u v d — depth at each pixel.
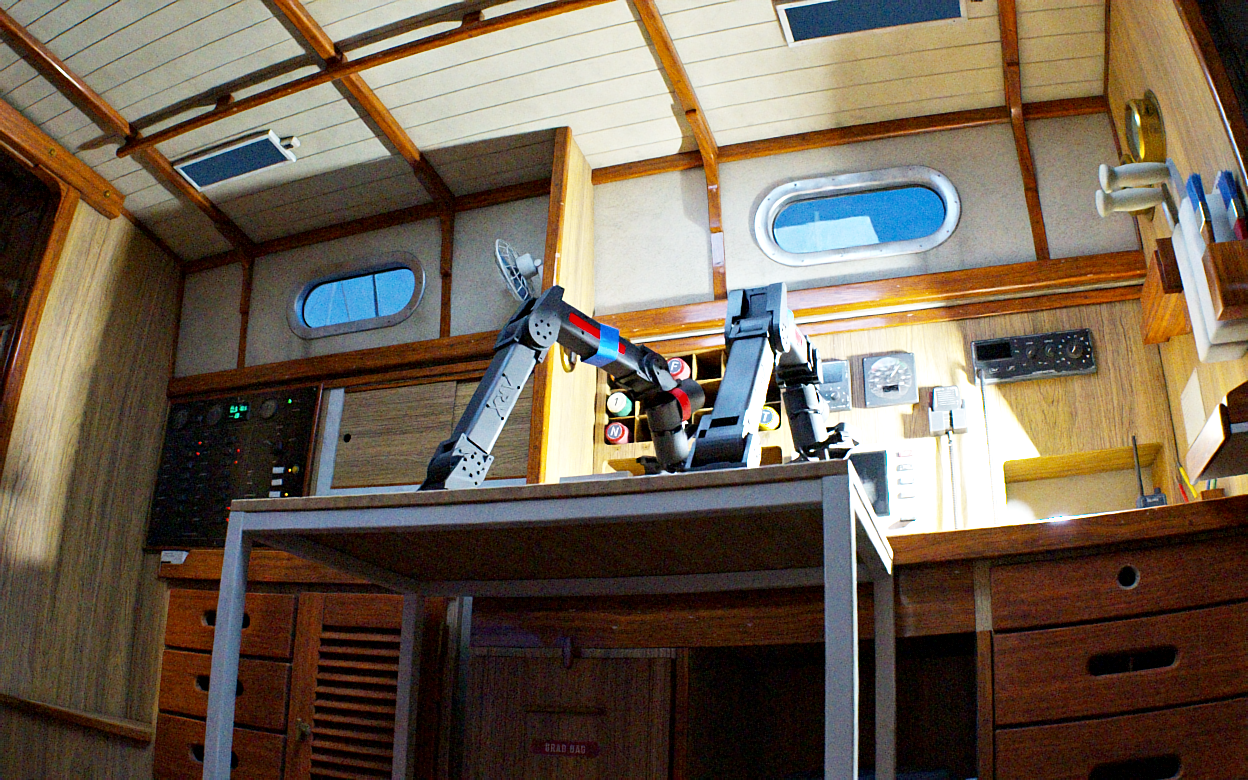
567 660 1.367
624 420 2.109
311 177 2.335
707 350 2.082
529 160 2.245
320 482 2.276
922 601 1.249
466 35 1.809
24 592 1.974
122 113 2.092
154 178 2.343
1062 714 1.100
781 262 2.040
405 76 2.000
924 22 1.743
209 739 0.990
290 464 2.310
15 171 2.295
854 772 0.750
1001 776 1.096
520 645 1.431
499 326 2.253
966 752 1.519
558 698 1.356
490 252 2.315
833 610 0.812
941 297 1.885
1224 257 1.038
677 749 1.275
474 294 2.301
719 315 2.039
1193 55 1.162
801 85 1.961
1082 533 1.175
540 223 2.285
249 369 2.485
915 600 1.253
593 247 2.213
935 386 1.857
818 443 1.530
